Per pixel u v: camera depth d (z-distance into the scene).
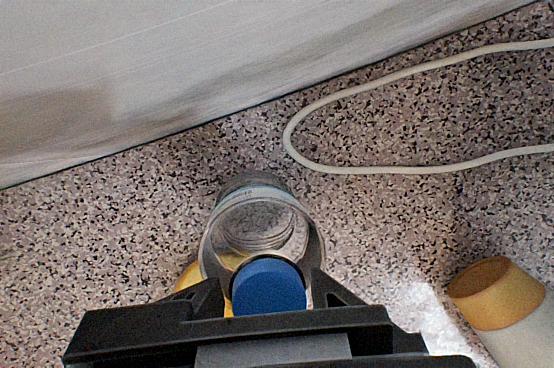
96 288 0.353
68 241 0.347
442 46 0.339
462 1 0.198
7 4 0.058
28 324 0.355
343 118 0.343
